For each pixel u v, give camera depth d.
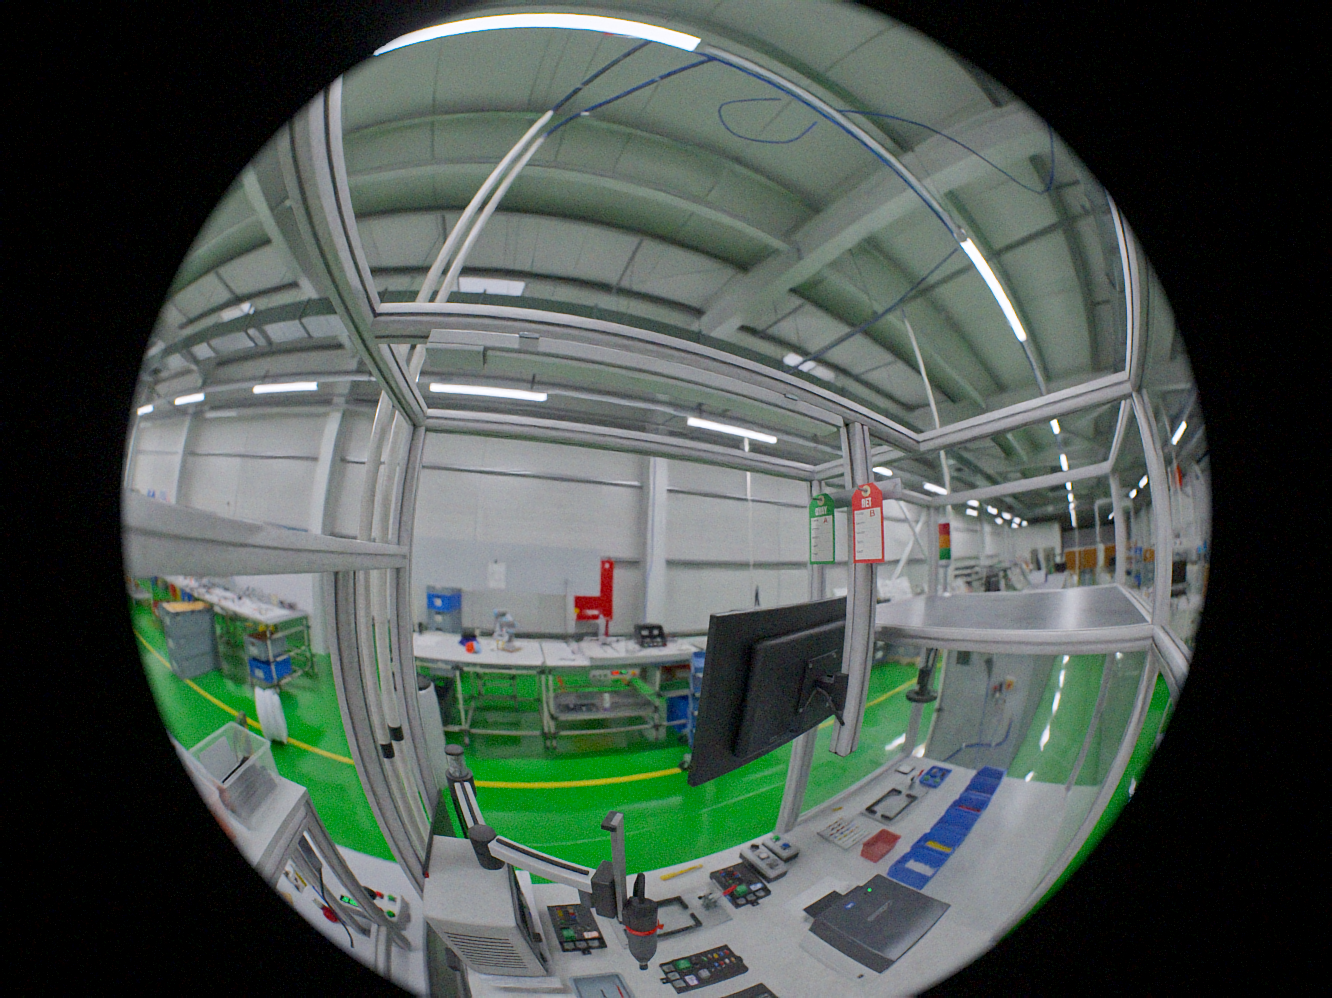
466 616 5.111
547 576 4.065
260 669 1.738
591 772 2.580
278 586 2.606
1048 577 4.324
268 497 3.524
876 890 0.325
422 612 4.800
